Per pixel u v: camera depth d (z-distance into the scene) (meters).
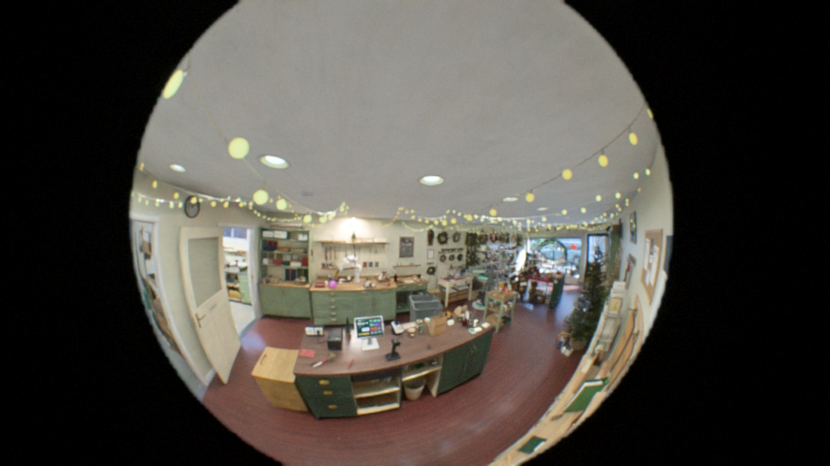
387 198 1.453
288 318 2.451
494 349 1.826
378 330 1.224
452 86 0.257
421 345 1.234
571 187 0.688
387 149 0.560
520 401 0.679
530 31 0.073
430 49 0.174
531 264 3.733
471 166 0.665
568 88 0.143
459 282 3.887
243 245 2.896
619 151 0.182
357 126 0.415
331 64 0.196
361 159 0.645
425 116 0.369
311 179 0.888
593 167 0.380
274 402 0.540
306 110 0.317
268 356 0.884
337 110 0.337
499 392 0.953
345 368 0.864
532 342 1.690
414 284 3.462
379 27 0.131
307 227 3.129
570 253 6.226
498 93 0.247
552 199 1.051
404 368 1.111
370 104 0.326
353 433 0.539
